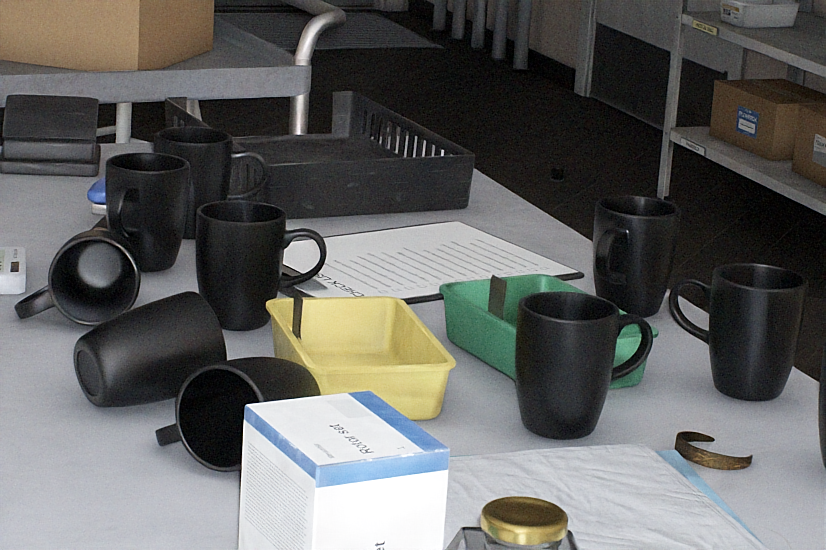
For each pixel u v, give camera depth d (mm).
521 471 1624
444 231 2281
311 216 2311
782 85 5648
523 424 1719
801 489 1637
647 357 1837
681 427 1753
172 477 1579
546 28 7367
